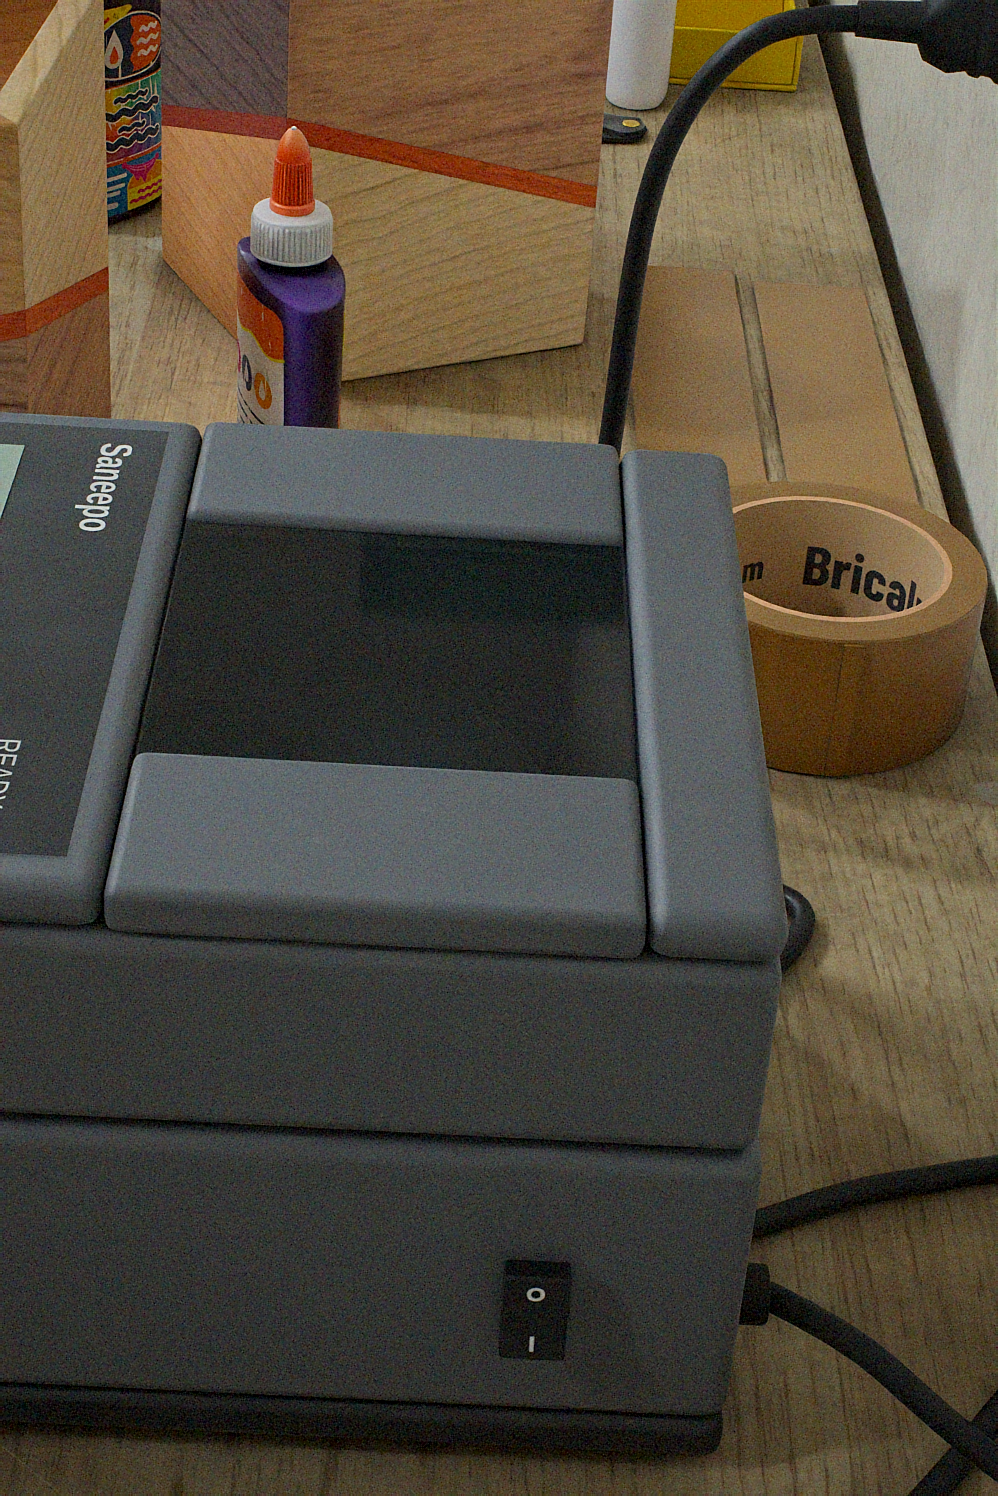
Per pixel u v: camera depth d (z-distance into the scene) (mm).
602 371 1077
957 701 858
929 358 1139
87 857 520
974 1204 684
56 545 618
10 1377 585
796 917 771
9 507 631
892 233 1253
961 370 1067
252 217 882
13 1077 537
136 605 599
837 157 1291
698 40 1347
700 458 675
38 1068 536
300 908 513
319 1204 556
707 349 1095
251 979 523
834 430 1041
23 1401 589
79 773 542
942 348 1110
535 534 639
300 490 648
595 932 515
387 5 975
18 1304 572
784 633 818
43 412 869
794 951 758
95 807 534
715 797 550
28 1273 567
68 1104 541
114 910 514
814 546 900
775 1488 602
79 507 633
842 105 1441
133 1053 533
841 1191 675
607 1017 527
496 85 1013
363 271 1030
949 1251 669
